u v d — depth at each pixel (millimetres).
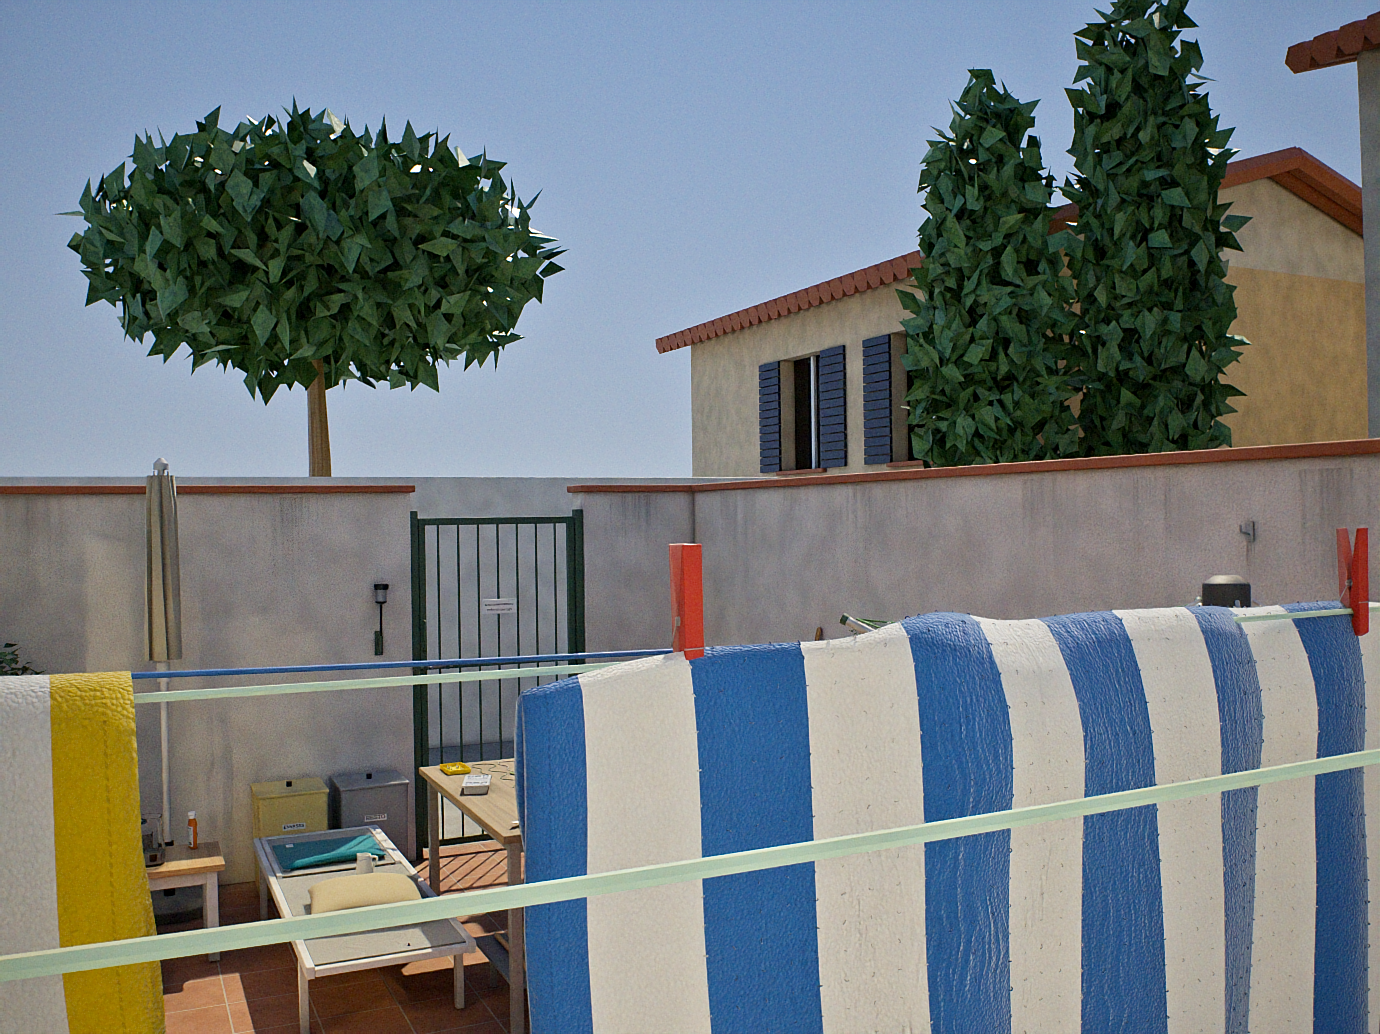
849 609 5676
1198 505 3818
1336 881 761
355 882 4611
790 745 586
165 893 5590
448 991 4642
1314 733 758
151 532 5574
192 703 5966
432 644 9689
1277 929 757
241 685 6070
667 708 563
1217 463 3748
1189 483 3850
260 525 6116
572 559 6890
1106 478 4181
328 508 6266
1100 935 648
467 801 4644
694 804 570
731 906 576
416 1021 4359
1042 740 625
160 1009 494
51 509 5692
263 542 6122
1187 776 683
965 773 599
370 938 4343
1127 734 662
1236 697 709
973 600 4848
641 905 557
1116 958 651
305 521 6215
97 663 5776
